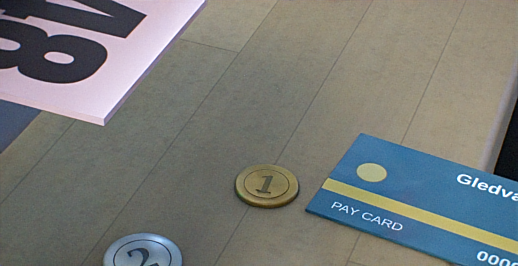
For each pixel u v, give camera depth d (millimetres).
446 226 390
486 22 512
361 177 411
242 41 490
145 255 372
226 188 406
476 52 490
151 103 448
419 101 457
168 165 416
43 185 403
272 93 457
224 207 397
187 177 410
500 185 410
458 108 453
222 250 378
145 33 191
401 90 463
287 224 390
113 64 183
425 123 444
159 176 410
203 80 464
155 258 371
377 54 485
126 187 404
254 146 427
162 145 426
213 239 383
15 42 187
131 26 193
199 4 200
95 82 178
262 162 419
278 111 447
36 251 374
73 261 371
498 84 469
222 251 378
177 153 422
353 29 502
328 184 407
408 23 508
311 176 413
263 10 513
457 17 515
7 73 180
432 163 420
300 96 456
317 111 448
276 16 509
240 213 394
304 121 442
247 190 402
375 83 466
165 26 193
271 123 440
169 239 382
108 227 386
